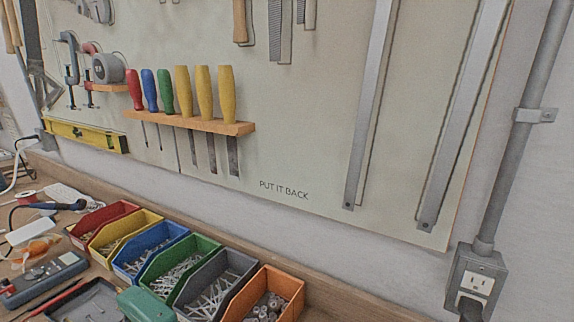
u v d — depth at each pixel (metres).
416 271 0.446
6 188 1.100
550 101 0.294
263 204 0.590
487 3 0.265
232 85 0.466
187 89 0.527
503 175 0.319
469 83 0.291
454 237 0.396
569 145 0.298
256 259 0.600
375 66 0.336
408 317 0.444
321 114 0.426
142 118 0.611
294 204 0.518
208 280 0.605
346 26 0.364
